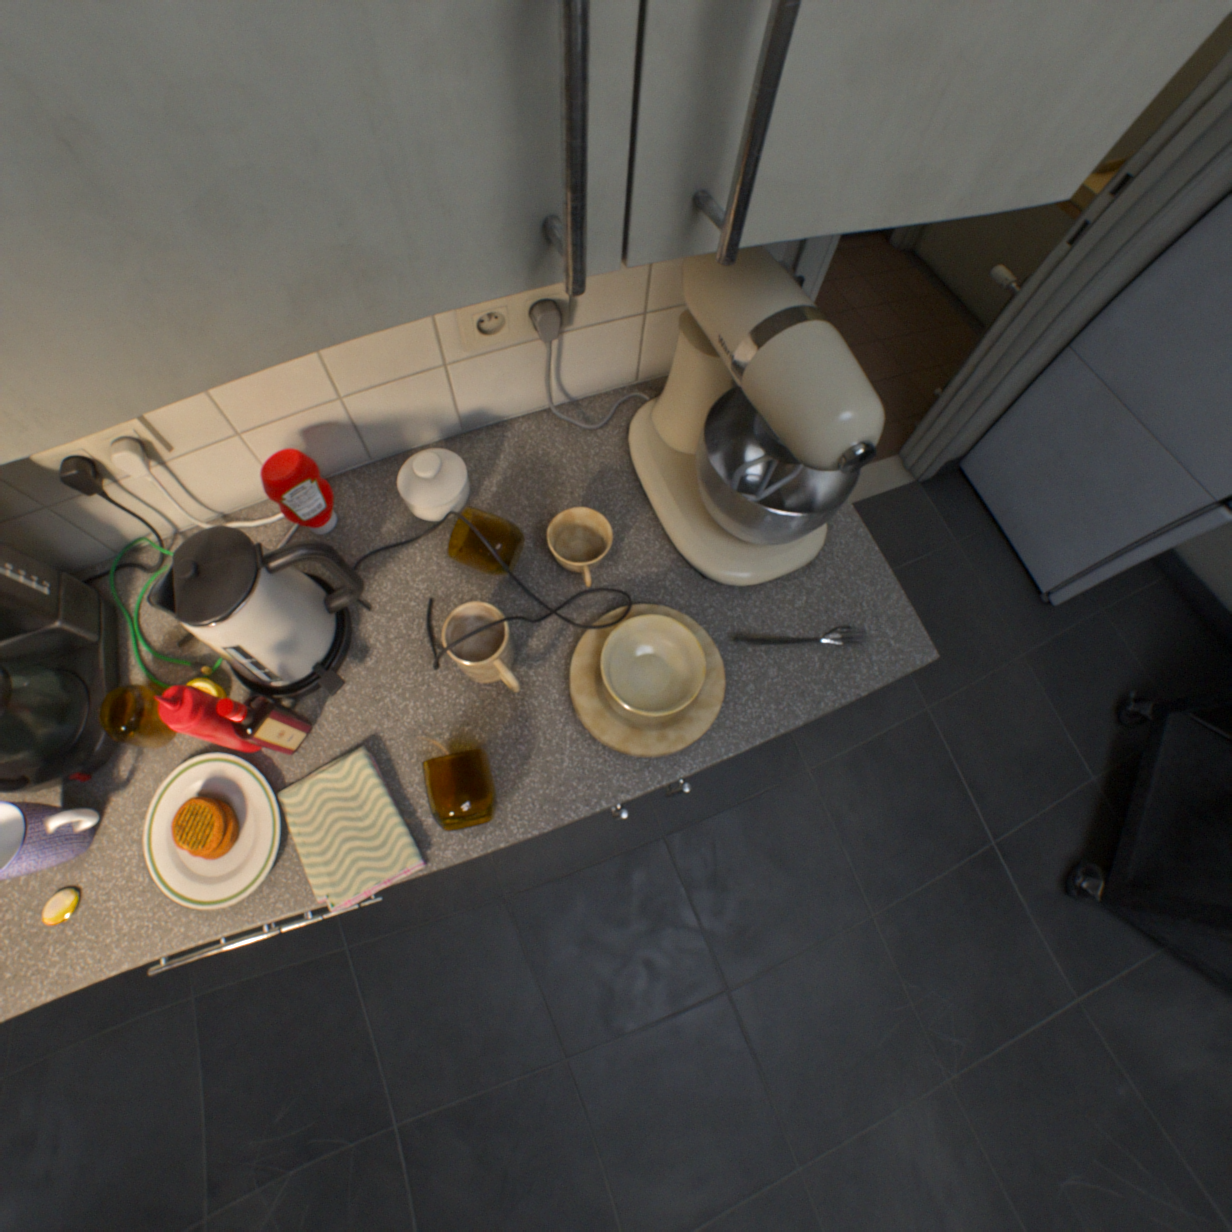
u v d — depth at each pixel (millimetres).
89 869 640
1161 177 993
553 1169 1180
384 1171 1172
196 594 560
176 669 752
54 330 236
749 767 1589
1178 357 1186
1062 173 381
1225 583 1703
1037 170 369
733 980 1360
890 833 1509
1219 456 1174
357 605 797
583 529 825
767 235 353
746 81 253
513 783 707
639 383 962
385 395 785
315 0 176
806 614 801
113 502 697
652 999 1342
